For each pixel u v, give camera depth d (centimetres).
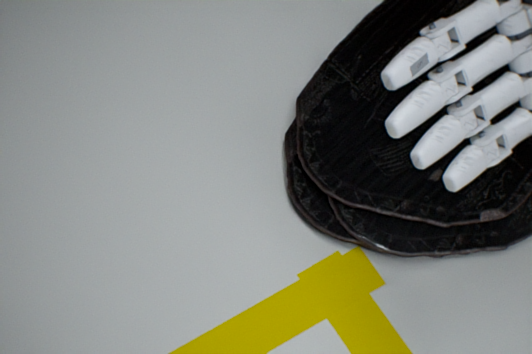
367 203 62.9
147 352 61.4
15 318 63.1
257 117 69.8
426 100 41.3
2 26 75.8
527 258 63.0
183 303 63.0
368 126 65.6
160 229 65.8
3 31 75.5
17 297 63.9
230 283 63.5
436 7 70.4
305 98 67.1
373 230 62.6
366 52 68.7
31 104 71.7
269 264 64.0
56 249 65.5
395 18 70.1
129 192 67.4
